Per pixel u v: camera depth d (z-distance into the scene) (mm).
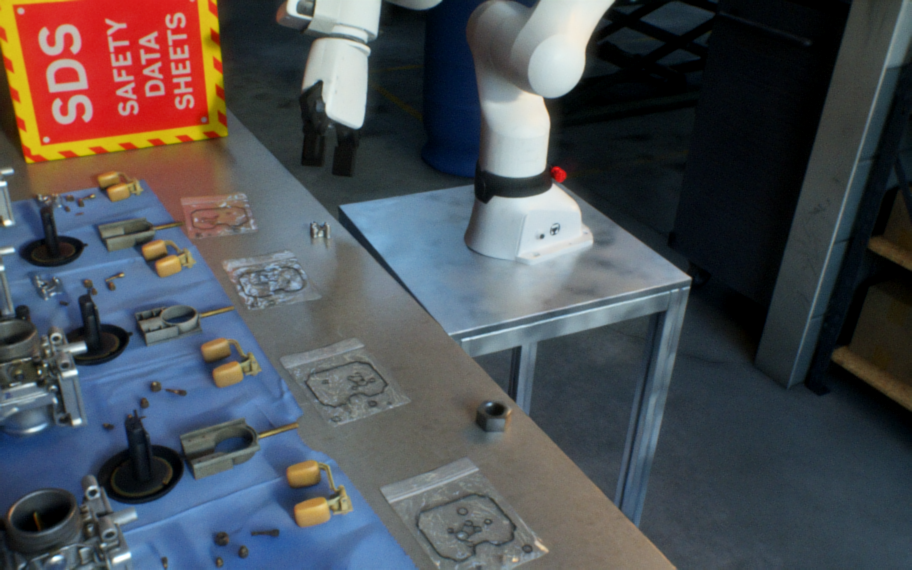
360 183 3538
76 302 1019
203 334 974
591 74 4810
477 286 1393
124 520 644
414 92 4542
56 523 641
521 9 1340
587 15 1302
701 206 2701
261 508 754
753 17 2376
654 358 1515
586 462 2171
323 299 1051
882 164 2130
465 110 3493
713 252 2699
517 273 1434
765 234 2503
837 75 2111
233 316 1009
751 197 2519
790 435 2297
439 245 1505
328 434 842
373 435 843
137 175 1331
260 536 728
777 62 2339
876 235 2259
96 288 1048
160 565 697
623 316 1421
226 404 872
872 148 2135
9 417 808
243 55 4963
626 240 1553
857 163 2136
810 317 2347
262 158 1408
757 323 2762
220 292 1052
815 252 2280
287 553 713
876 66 2018
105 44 1319
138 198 1262
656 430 1605
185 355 939
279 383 904
